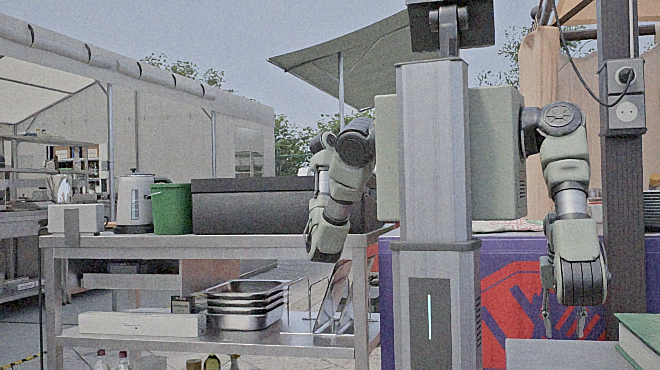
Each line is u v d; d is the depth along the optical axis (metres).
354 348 2.045
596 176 4.500
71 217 2.280
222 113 7.059
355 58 6.979
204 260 2.402
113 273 2.476
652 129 4.433
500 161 1.283
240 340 2.189
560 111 1.311
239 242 2.127
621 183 1.674
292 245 2.082
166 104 9.146
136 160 9.207
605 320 1.754
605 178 1.698
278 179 2.108
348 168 1.523
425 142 1.237
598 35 1.743
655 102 4.426
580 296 1.144
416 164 1.244
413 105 1.246
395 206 1.371
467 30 1.460
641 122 1.616
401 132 1.263
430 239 1.233
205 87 6.646
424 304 1.220
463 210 1.222
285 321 2.491
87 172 7.239
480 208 1.299
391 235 1.954
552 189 1.265
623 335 0.655
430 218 1.233
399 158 1.273
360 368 2.038
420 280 1.223
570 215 1.207
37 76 8.490
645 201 1.811
